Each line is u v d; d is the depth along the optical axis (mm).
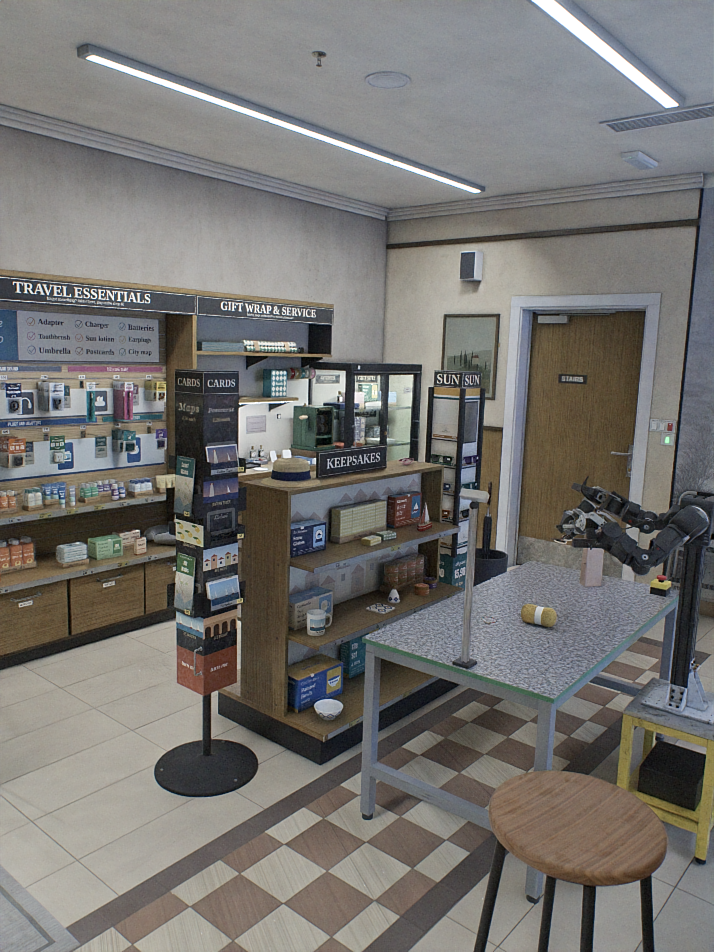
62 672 3956
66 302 4087
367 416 6627
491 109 3765
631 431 5539
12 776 2997
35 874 2450
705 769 2557
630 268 5272
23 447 4160
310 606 3296
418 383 6435
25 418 4282
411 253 6437
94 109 3975
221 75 3418
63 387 4290
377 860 2571
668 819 2652
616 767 3208
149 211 4760
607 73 3243
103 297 4250
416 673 3703
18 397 4123
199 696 3736
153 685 3840
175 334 4863
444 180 5188
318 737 3094
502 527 6123
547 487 6015
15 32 3016
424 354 6456
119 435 4681
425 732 3452
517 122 3960
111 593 4362
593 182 5243
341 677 3446
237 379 2857
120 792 2913
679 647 2712
